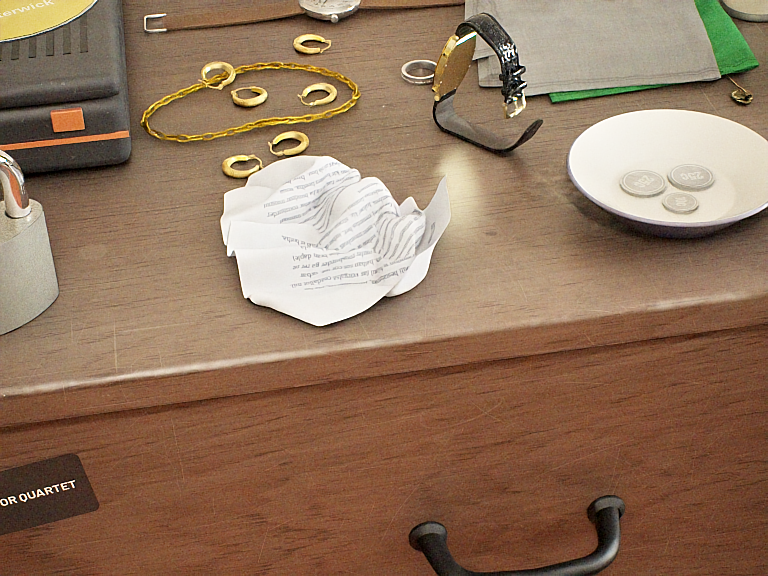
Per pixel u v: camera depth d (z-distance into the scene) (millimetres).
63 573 779
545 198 802
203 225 792
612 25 923
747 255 756
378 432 759
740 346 766
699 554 853
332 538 797
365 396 743
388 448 766
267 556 797
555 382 759
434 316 725
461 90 894
